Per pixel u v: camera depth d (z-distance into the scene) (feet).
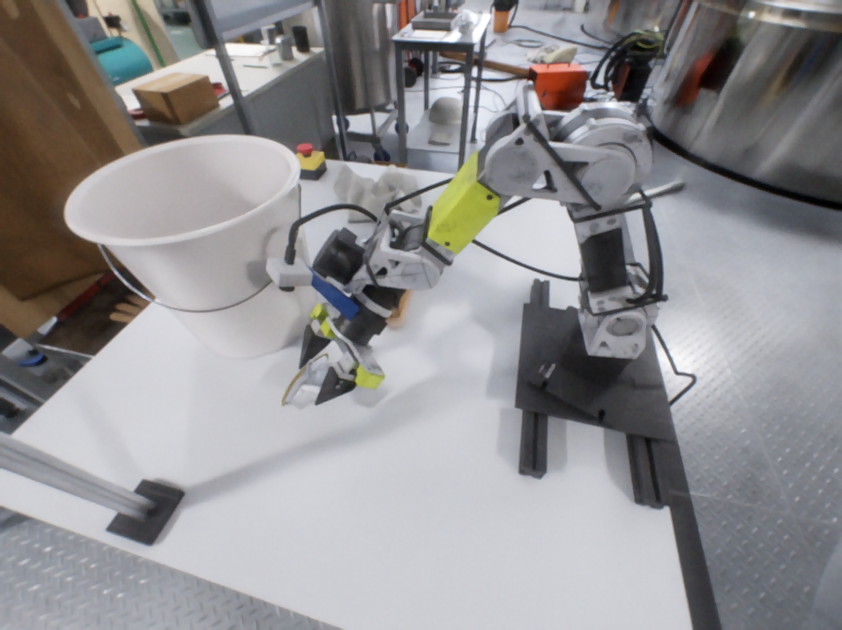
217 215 2.034
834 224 6.809
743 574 3.178
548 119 1.065
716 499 3.590
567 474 1.511
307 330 1.652
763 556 3.267
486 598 1.235
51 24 2.709
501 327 2.059
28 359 4.077
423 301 2.203
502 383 1.809
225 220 2.071
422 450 1.582
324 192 3.098
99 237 1.225
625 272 1.199
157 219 1.814
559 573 1.282
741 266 5.998
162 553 1.328
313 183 3.205
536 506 1.429
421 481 1.494
